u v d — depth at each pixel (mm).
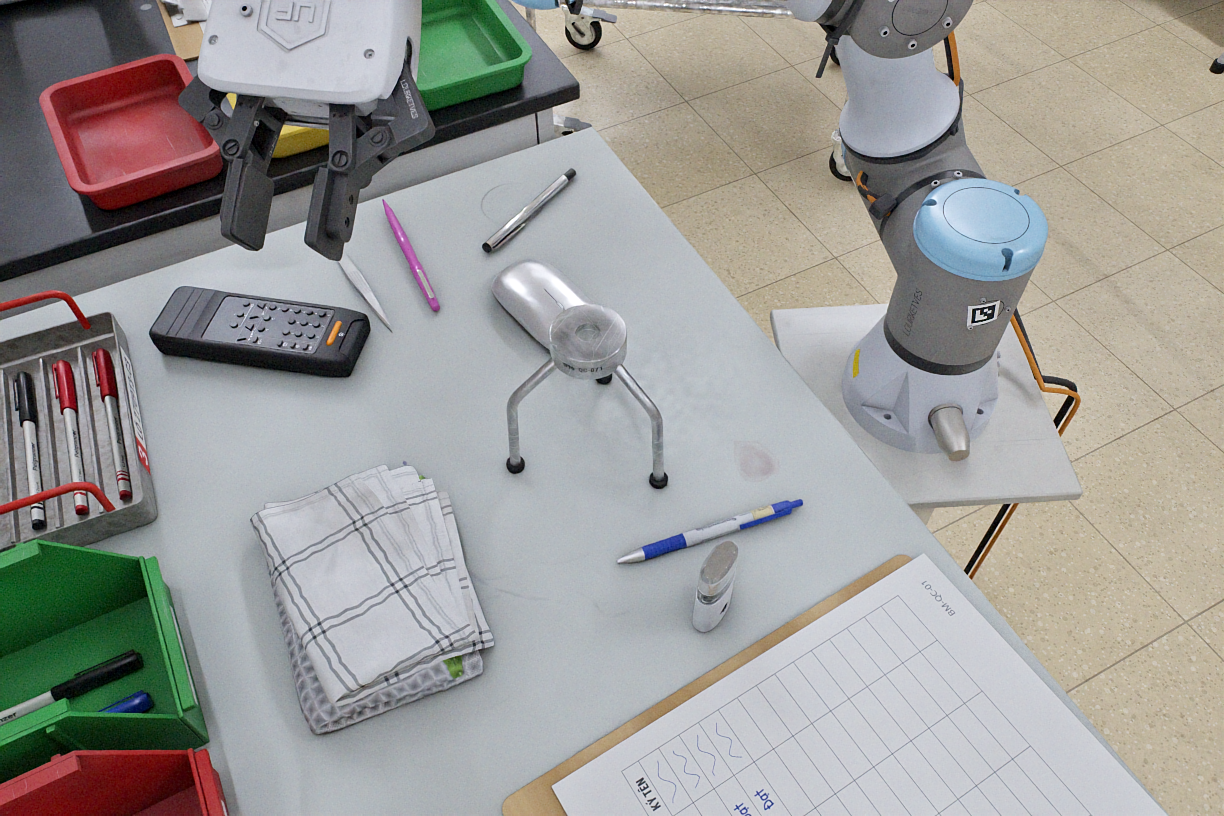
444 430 742
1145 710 1393
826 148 2173
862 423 824
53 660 629
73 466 711
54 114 899
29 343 777
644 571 667
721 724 598
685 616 647
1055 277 1920
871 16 539
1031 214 685
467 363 783
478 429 743
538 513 696
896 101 705
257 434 742
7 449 720
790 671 618
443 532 663
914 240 703
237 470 722
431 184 918
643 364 780
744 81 2331
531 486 711
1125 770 580
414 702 613
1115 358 1792
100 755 508
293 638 621
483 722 605
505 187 915
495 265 851
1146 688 1413
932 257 684
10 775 523
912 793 572
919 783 576
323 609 617
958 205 692
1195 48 2387
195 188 887
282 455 730
